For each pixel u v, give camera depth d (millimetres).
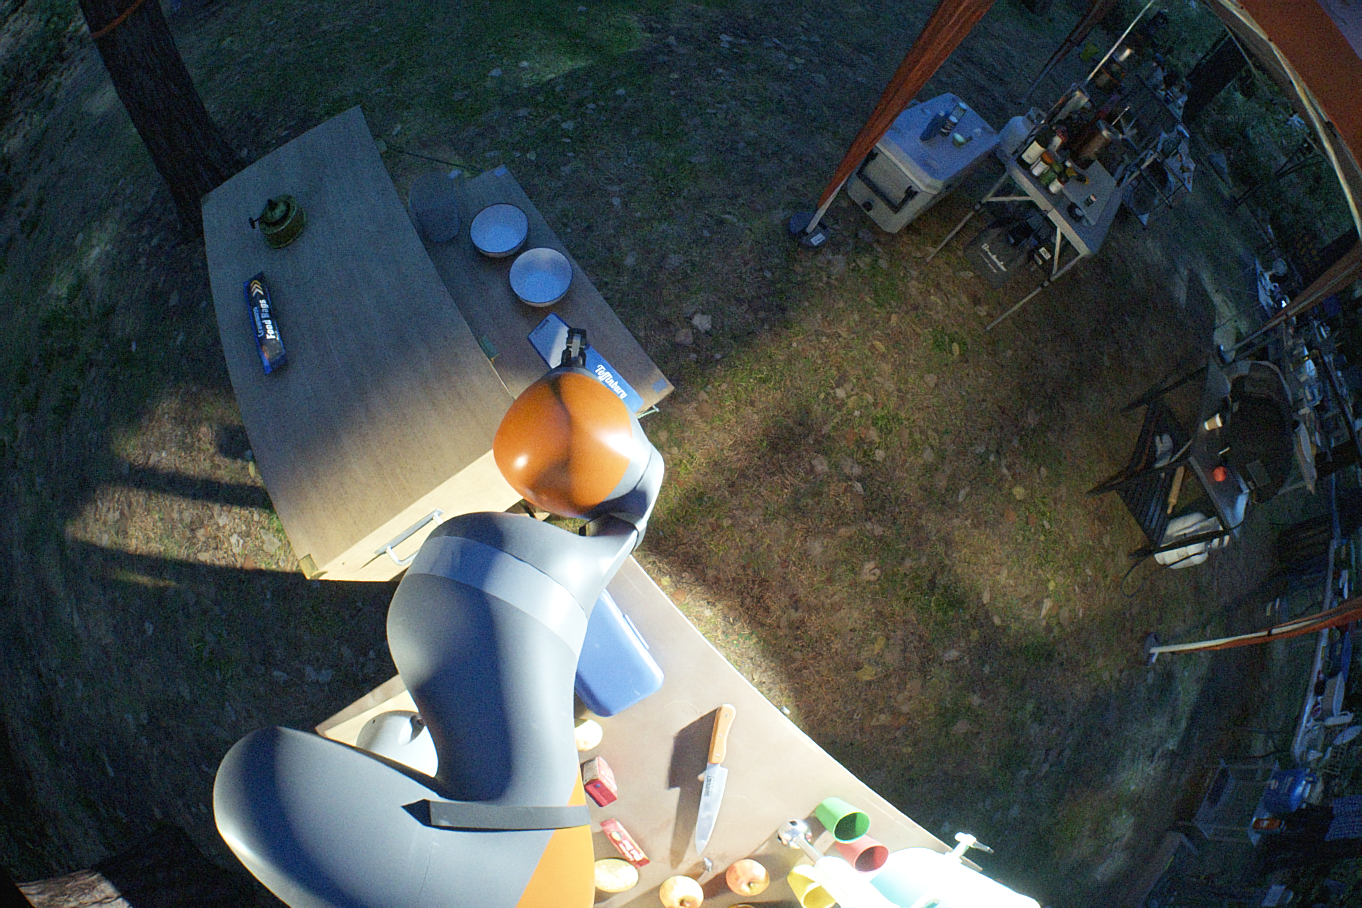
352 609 1203
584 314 1183
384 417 597
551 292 1182
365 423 583
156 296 1319
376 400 603
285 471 509
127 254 1301
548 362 758
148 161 1521
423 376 640
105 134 1422
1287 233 6481
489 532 291
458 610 238
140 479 997
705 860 566
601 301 1210
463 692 207
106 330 1122
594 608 714
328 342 611
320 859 75
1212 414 1739
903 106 1639
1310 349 3142
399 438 592
